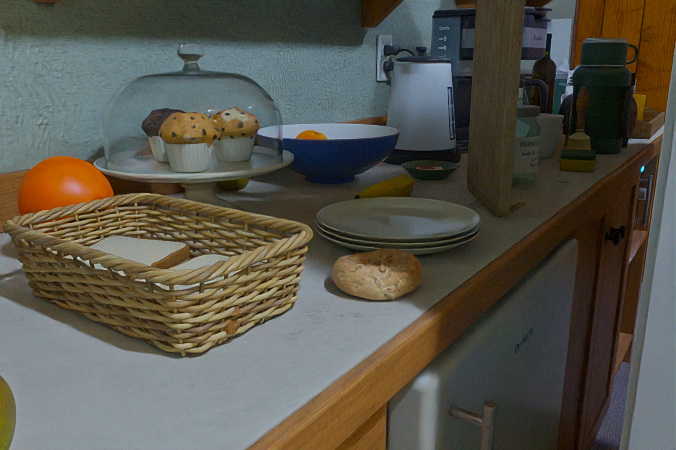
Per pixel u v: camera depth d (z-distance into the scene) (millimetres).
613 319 1679
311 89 1314
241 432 363
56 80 834
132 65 932
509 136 803
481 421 559
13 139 797
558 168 1237
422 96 1240
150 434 362
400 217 783
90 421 375
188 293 429
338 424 409
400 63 1257
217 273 433
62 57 836
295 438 368
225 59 1091
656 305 382
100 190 655
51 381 421
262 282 511
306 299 565
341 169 1032
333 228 680
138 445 351
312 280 613
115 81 911
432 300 562
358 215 786
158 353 461
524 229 795
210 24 1050
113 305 483
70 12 837
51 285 533
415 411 548
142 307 452
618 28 2924
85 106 876
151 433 363
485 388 664
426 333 512
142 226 670
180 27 997
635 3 2861
